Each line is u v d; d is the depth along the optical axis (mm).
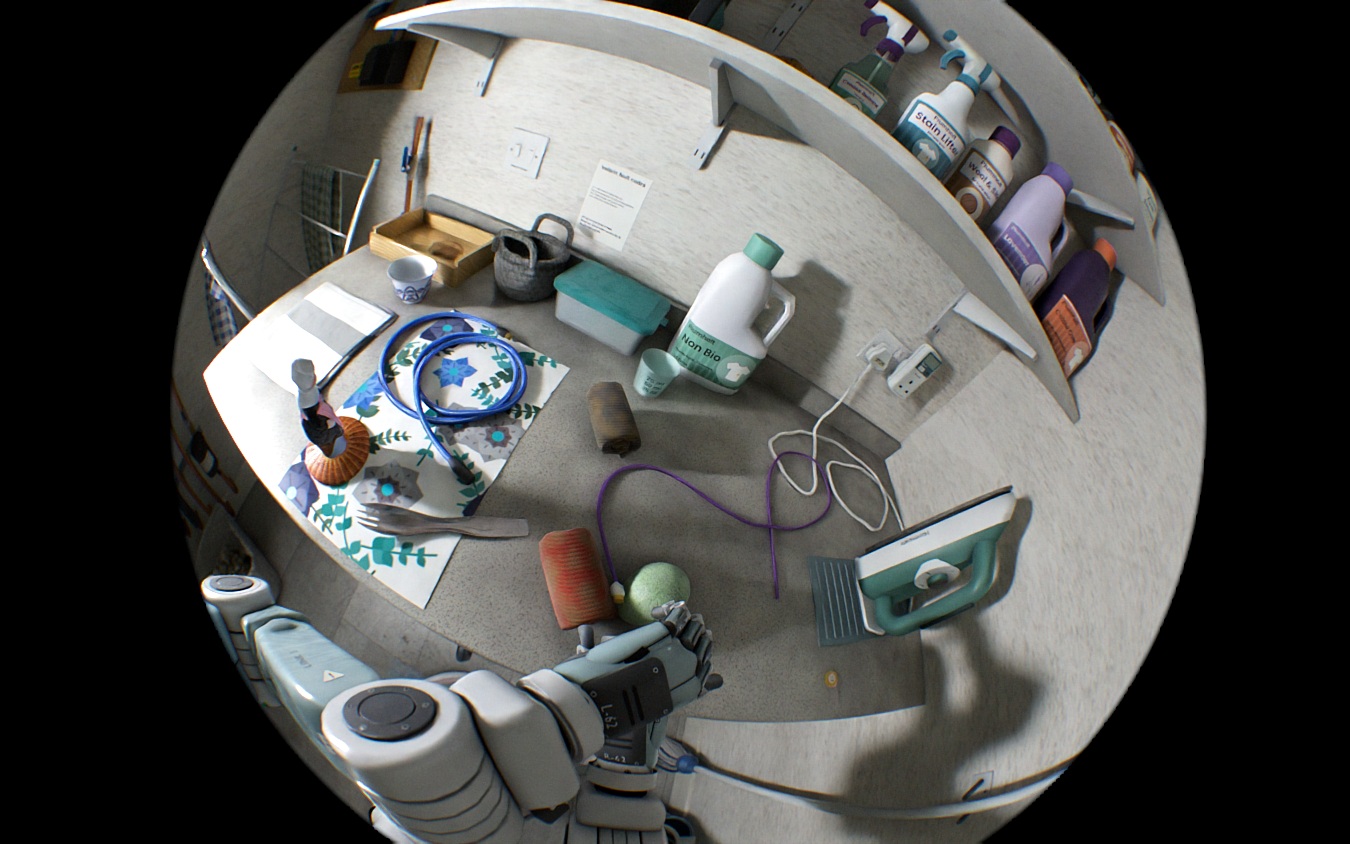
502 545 278
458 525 263
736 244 534
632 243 560
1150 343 148
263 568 329
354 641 511
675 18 148
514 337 453
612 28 180
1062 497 303
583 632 184
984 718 224
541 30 218
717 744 695
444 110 370
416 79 291
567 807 78
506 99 373
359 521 206
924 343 574
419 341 359
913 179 211
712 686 154
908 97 289
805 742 488
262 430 162
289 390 204
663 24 153
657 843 78
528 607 254
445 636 197
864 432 733
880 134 191
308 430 168
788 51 290
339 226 416
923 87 266
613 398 399
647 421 477
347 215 518
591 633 186
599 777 111
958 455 567
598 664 114
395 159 431
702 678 144
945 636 396
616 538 344
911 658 397
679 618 151
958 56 141
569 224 510
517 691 82
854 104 246
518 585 262
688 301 623
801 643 351
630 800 100
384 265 396
